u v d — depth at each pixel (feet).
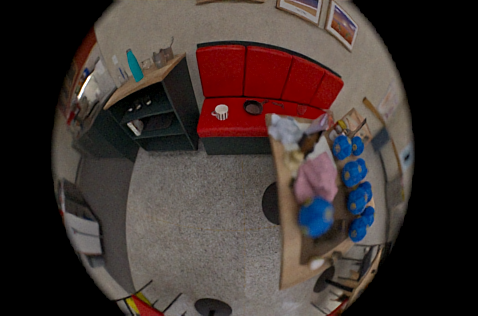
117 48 0.893
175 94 2.056
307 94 2.774
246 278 2.042
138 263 1.723
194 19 1.288
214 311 1.120
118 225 2.281
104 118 1.783
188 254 2.390
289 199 1.018
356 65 1.172
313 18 0.801
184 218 2.946
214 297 1.594
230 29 1.649
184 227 2.810
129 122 2.350
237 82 2.707
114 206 2.643
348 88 2.203
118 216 2.485
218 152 3.802
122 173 3.460
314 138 0.768
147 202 3.046
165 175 3.572
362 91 1.851
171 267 2.043
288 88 2.729
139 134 2.901
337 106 3.209
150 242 2.357
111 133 2.262
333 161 1.205
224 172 3.679
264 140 3.198
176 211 3.027
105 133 1.934
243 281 1.985
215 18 1.355
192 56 2.213
